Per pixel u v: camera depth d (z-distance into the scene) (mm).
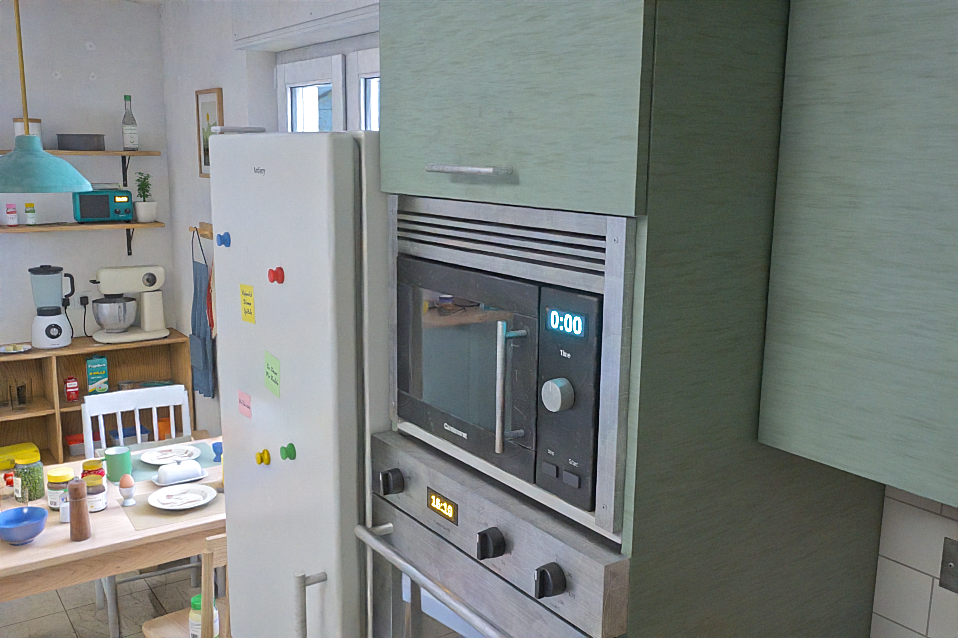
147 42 4338
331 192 1440
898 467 1030
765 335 1166
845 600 1395
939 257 967
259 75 3517
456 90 1269
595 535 1172
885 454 1042
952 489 980
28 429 4311
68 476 2663
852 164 1040
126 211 4259
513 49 1152
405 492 1465
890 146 1000
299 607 1571
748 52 1063
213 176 1888
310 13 2858
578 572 1111
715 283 1098
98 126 4274
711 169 1060
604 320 1066
